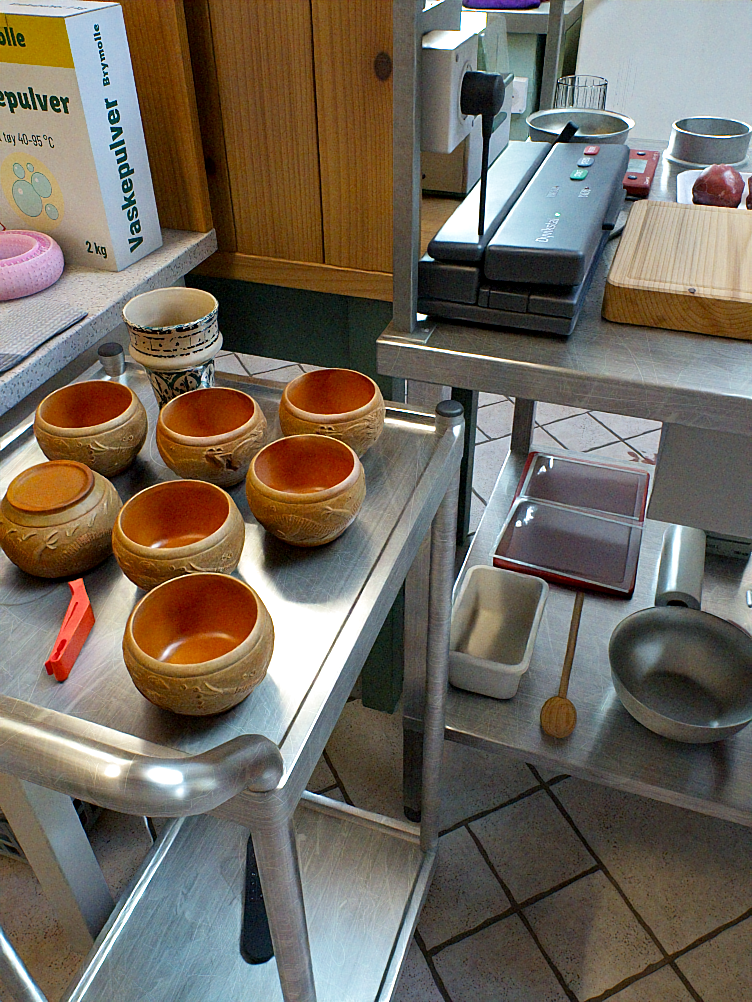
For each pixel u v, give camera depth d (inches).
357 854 45.25
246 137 38.15
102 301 34.04
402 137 28.52
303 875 44.38
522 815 54.55
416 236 30.92
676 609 49.23
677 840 53.05
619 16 84.07
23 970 34.20
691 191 45.51
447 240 31.82
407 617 43.00
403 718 48.13
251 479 23.45
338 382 28.56
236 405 27.65
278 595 22.84
